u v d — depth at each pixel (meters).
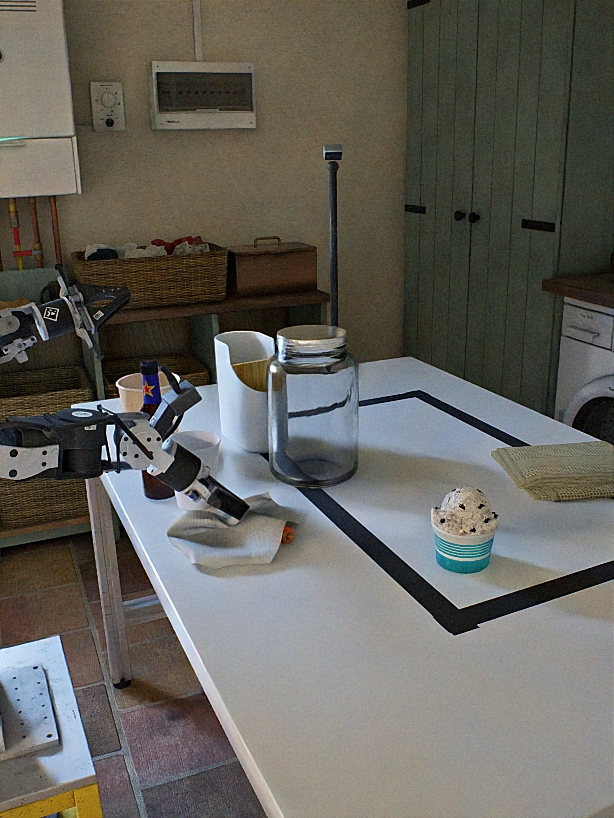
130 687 1.951
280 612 0.950
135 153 2.667
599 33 2.159
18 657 1.315
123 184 2.682
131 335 2.834
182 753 1.731
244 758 0.746
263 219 2.913
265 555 1.063
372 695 0.801
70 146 2.304
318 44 2.799
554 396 2.483
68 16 2.461
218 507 1.018
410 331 3.203
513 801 0.663
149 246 2.556
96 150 2.616
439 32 2.699
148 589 2.395
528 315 2.477
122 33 2.538
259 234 2.924
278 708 0.785
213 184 2.803
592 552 1.070
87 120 2.577
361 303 3.175
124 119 2.592
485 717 0.765
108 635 1.887
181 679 1.979
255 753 0.726
